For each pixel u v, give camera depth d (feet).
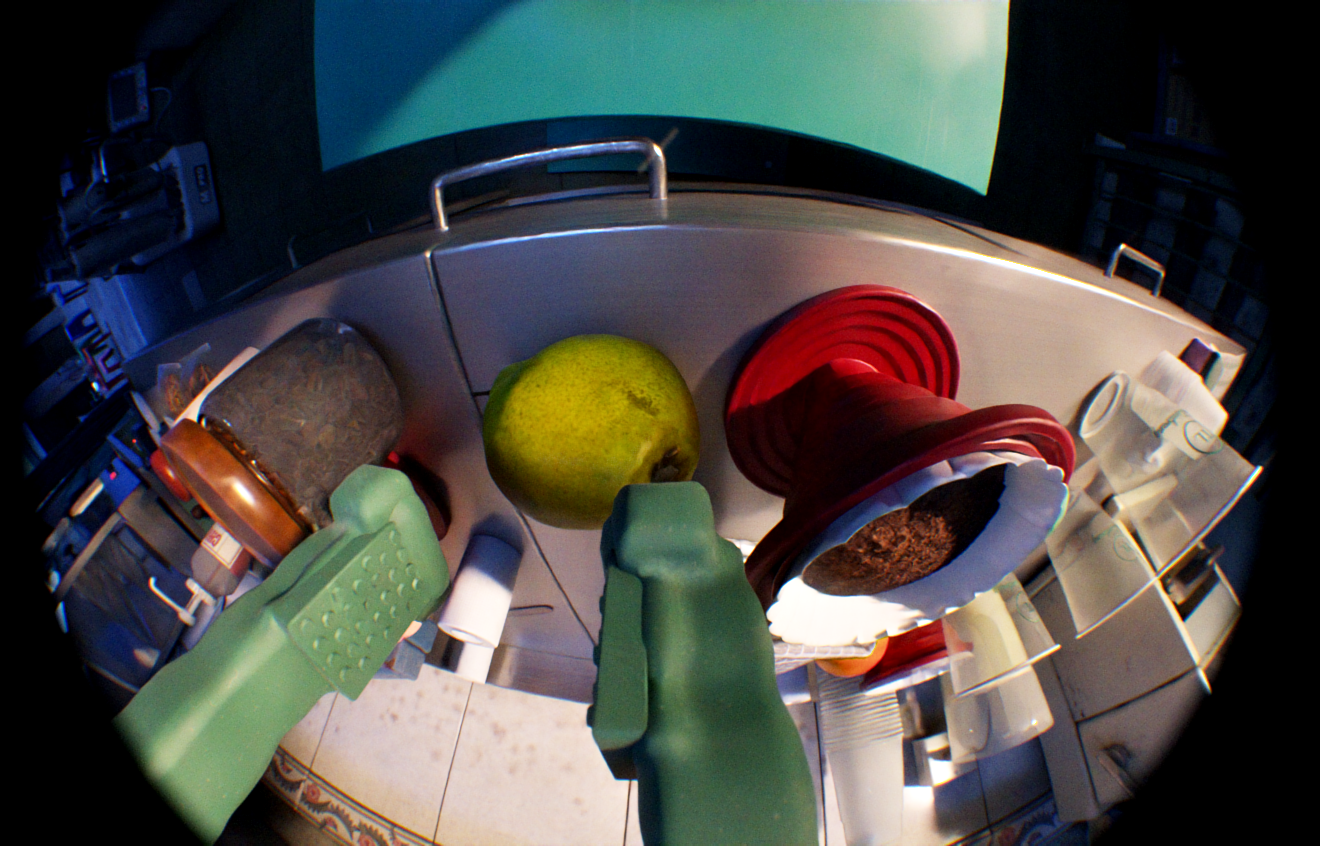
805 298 0.423
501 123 0.561
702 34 0.449
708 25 0.437
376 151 0.570
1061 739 0.454
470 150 2.579
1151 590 0.364
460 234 0.496
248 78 1.593
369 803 0.658
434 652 1.372
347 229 2.956
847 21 0.388
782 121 0.536
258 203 2.608
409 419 0.593
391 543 0.178
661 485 0.183
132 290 3.110
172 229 2.006
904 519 0.269
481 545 0.769
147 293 3.216
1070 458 0.191
